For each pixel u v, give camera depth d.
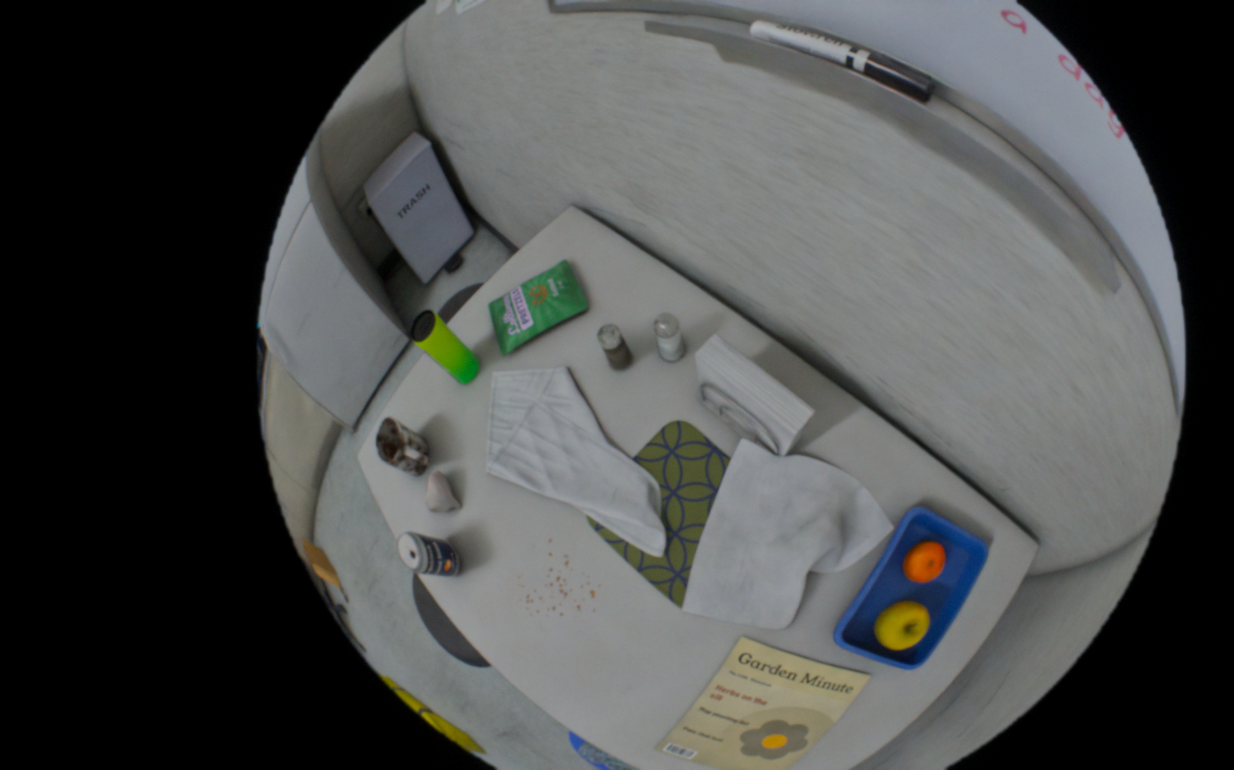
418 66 0.783
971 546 0.497
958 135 0.185
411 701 0.465
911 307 0.435
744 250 0.578
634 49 0.378
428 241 1.491
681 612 0.500
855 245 0.428
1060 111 0.134
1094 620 0.188
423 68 0.773
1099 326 0.237
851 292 0.491
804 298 0.568
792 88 0.317
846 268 0.466
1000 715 0.222
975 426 0.490
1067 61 0.065
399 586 1.050
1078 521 0.400
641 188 0.625
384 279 1.694
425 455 0.525
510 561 0.520
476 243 1.734
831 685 0.436
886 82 0.210
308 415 0.986
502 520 0.546
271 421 0.545
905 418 0.606
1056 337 0.296
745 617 0.495
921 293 0.408
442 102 0.909
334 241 0.862
